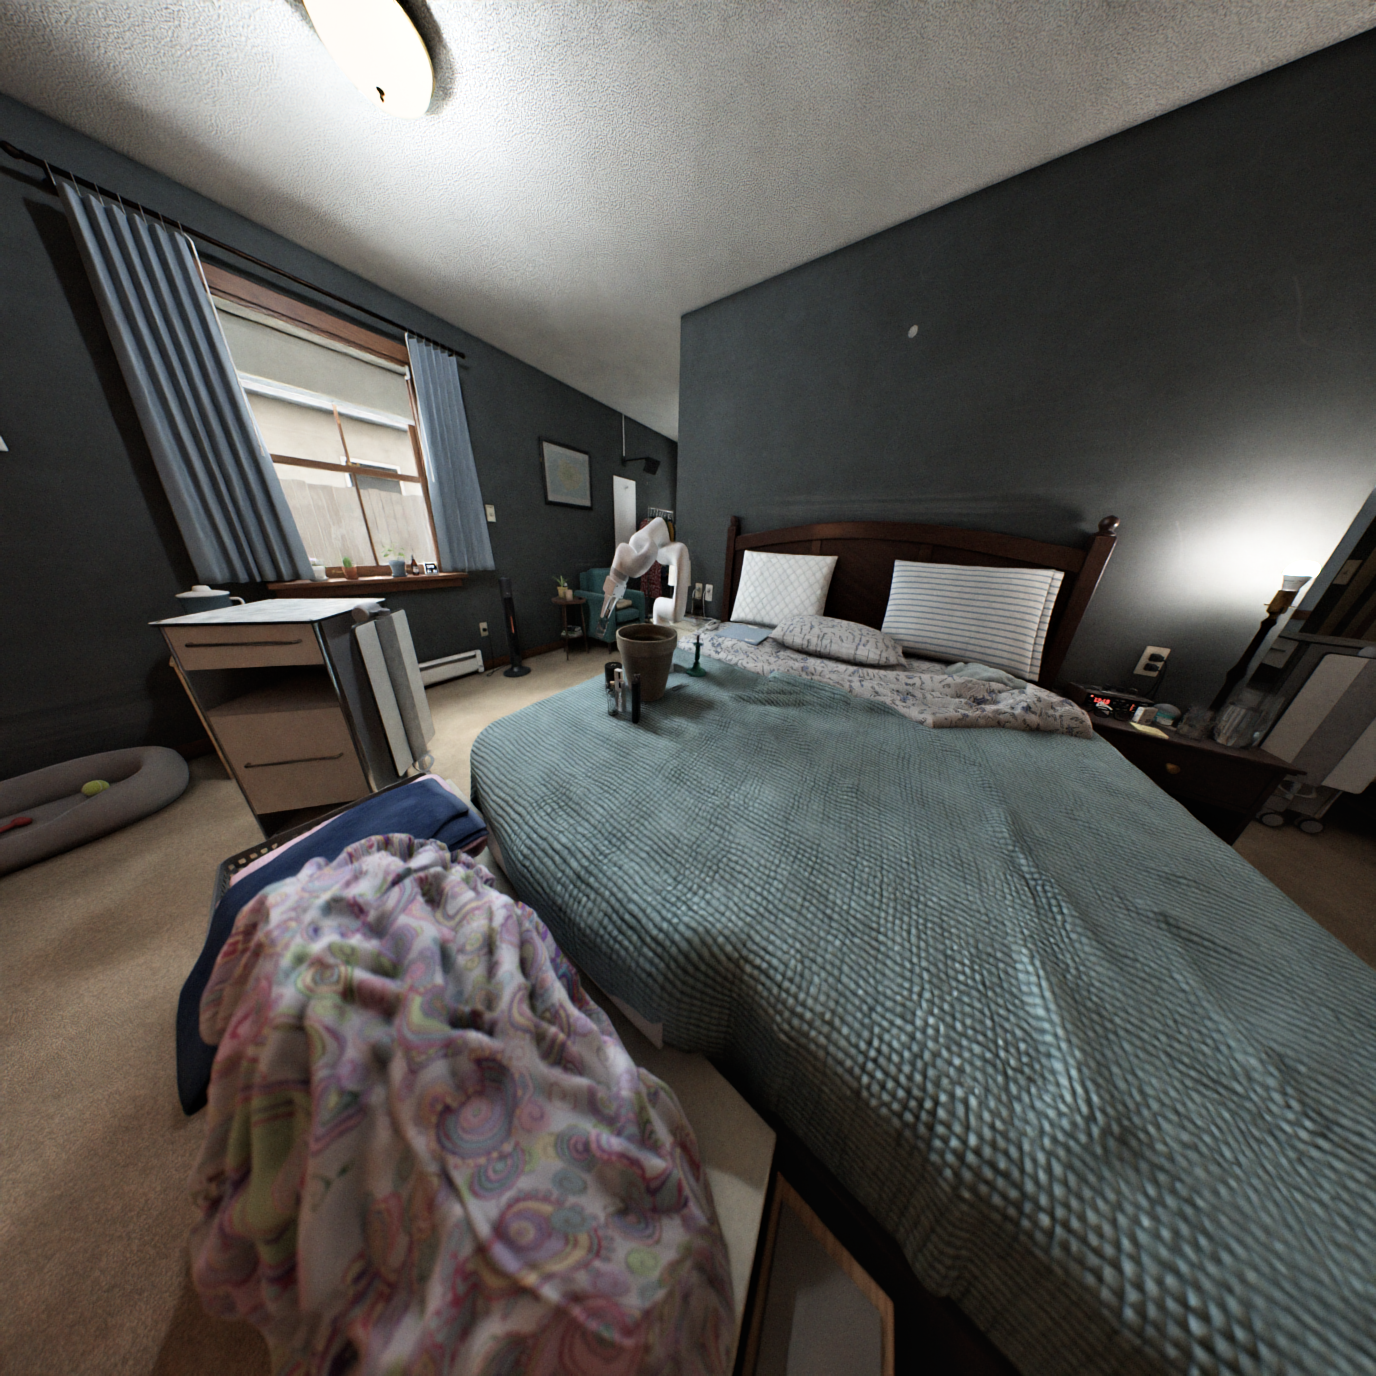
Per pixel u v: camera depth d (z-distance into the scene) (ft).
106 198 4.585
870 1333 1.193
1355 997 1.493
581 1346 0.748
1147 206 3.842
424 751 5.039
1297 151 3.289
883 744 3.279
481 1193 0.801
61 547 4.789
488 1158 0.843
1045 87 3.507
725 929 1.628
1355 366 3.376
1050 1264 0.976
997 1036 1.321
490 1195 0.804
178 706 5.899
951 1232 1.133
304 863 1.883
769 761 2.939
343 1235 0.722
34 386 4.437
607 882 1.796
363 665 3.930
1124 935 1.699
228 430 5.495
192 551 5.459
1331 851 5.340
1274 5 2.891
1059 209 4.202
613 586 3.853
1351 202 3.200
